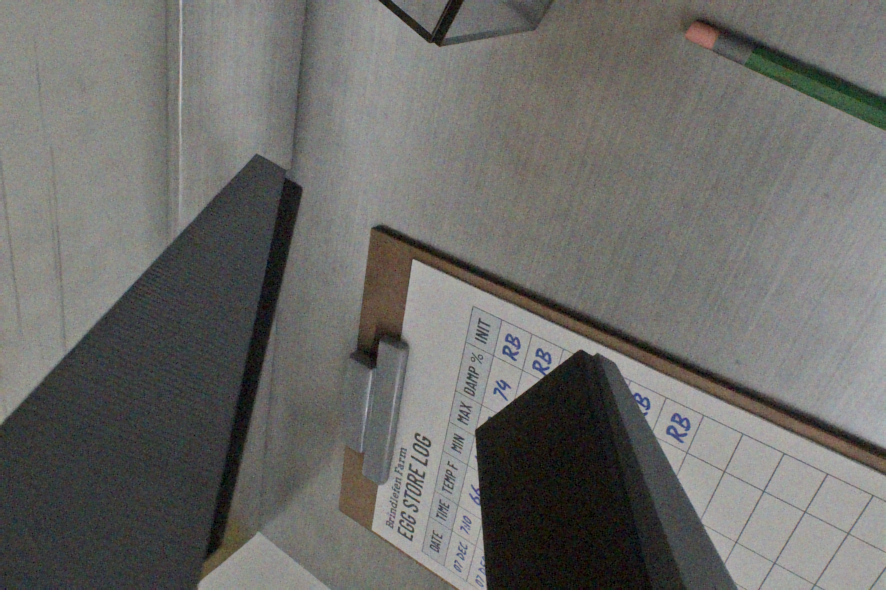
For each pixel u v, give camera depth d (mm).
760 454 309
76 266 340
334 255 420
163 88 336
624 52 285
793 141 263
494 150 334
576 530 60
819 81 246
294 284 450
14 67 275
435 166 357
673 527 57
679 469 334
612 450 62
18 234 308
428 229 373
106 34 300
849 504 295
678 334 316
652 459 63
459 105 336
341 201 401
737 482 320
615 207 311
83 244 338
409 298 391
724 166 280
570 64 299
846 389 284
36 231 314
